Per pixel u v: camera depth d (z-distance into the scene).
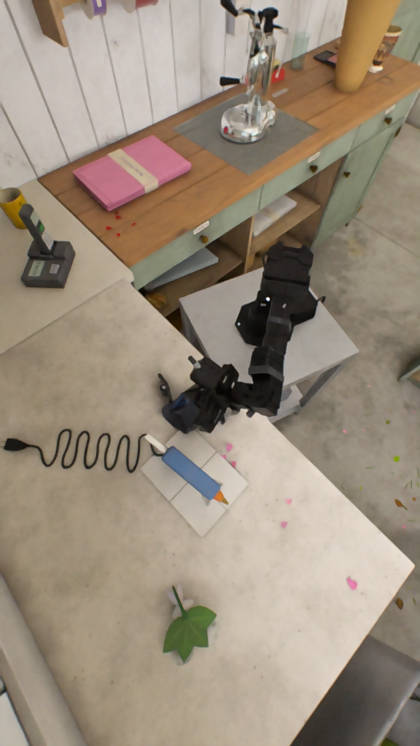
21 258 0.952
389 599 0.571
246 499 0.647
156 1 0.922
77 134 1.123
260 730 0.497
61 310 0.864
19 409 0.737
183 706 0.510
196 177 1.122
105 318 0.852
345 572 0.590
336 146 1.375
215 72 1.317
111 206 1.036
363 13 1.149
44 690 0.491
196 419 0.583
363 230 2.272
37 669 0.508
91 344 0.815
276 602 0.570
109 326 0.840
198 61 1.237
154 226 1.011
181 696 0.515
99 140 1.188
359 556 0.601
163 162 1.113
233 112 1.222
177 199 1.069
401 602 1.293
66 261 0.900
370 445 1.584
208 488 0.542
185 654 0.479
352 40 1.229
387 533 1.409
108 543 0.613
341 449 1.576
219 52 1.270
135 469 0.675
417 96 2.722
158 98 1.230
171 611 0.565
